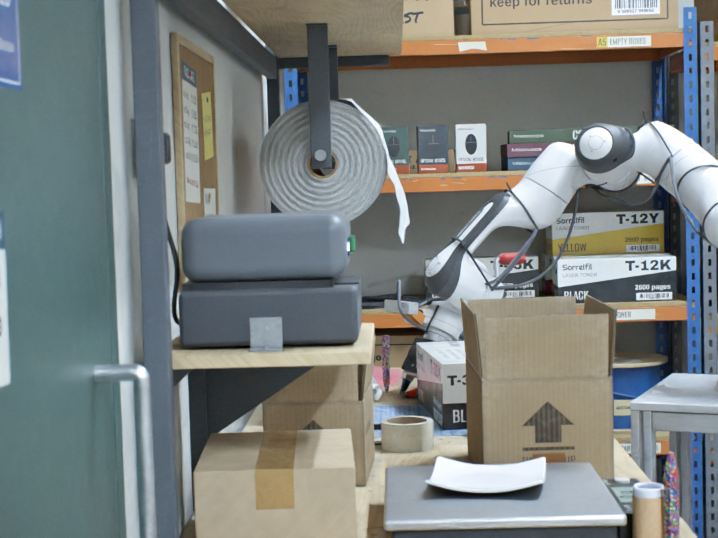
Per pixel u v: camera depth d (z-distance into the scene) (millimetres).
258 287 1716
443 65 4276
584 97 4301
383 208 4342
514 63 4270
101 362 1467
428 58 4276
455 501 1785
